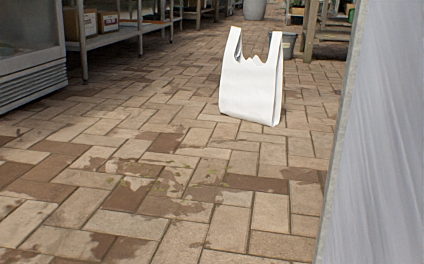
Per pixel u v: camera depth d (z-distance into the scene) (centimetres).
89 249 95.2
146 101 220.1
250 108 187.7
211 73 298.0
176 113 201.1
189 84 261.3
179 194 122.2
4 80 178.2
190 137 169.3
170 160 145.9
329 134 180.1
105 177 131.0
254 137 172.4
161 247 97.2
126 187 125.1
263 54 397.4
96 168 137.4
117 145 157.3
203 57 365.0
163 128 178.3
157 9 583.4
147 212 111.8
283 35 356.2
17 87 189.5
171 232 103.3
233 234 103.5
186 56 366.6
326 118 203.8
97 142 159.5
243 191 125.8
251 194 124.2
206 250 96.8
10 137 160.6
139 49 343.5
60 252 93.8
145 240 99.5
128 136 167.3
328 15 1153.6
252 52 406.7
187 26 648.2
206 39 494.2
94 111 197.7
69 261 90.9
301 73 312.8
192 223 107.7
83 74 246.0
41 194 118.8
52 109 198.3
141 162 143.8
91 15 277.2
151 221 107.7
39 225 104.2
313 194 125.8
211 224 107.7
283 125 189.5
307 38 349.9
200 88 252.3
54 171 133.6
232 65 188.3
